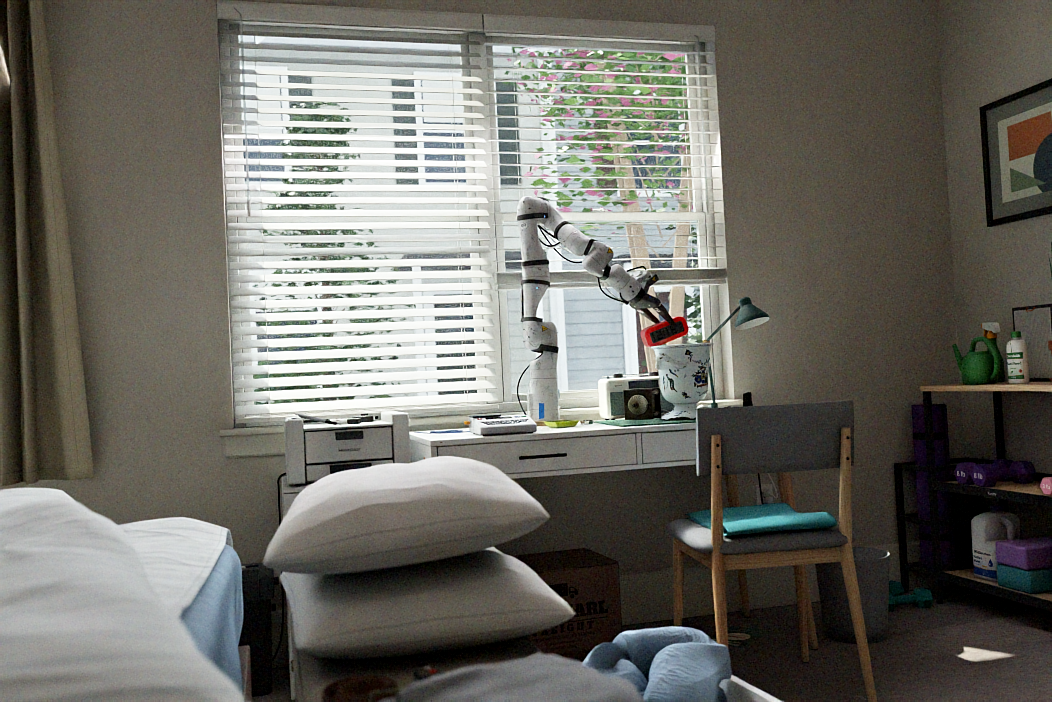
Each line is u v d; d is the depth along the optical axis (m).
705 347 3.056
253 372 3.195
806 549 2.546
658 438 2.899
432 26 3.378
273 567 1.453
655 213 3.676
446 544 1.502
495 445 2.768
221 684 0.718
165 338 3.119
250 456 3.164
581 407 3.563
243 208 3.304
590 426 3.035
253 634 2.862
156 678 0.691
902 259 3.852
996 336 3.568
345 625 1.470
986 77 3.688
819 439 2.513
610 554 3.482
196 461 3.128
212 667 0.751
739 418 2.483
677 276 3.593
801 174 3.749
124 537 1.333
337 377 3.285
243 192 3.306
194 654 0.756
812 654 3.007
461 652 1.587
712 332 3.714
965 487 3.385
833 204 3.781
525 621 1.542
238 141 3.309
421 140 3.372
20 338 2.846
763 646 3.119
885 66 3.869
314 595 1.576
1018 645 2.994
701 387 3.058
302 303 3.255
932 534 3.566
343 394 3.267
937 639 3.101
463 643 1.535
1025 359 3.223
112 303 3.082
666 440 2.905
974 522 3.457
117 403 3.074
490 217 3.503
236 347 3.180
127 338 3.090
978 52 3.724
